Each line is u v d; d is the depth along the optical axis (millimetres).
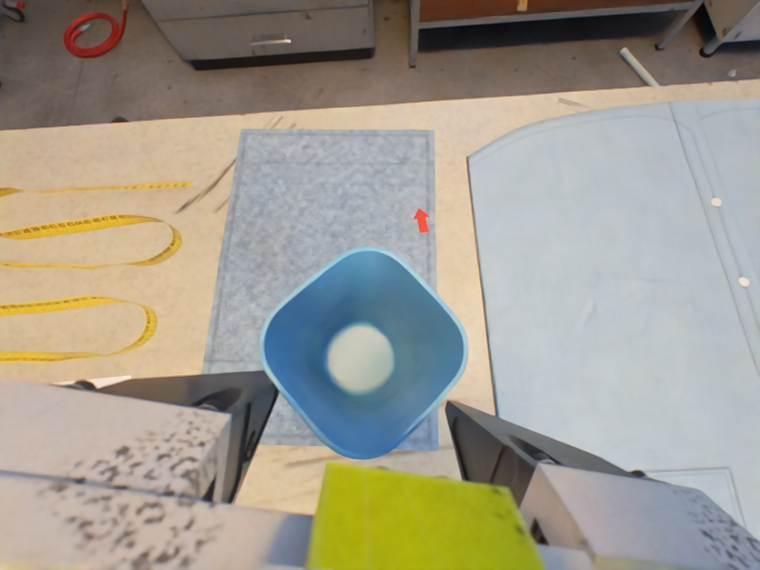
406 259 366
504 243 369
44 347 359
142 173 411
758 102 402
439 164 401
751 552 64
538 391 328
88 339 360
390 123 418
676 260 356
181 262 379
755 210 368
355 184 392
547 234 369
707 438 311
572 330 341
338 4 1256
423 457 319
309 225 381
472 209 383
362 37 1383
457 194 390
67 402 61
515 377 332
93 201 403
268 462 322
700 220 366
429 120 417
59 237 392
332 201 388
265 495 315
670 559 58
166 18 1273
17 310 365
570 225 371
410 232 374
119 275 378
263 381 108
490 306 352
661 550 59
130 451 54
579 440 315
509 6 1288
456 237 376
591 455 95
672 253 358
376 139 407
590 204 376
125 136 427
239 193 394
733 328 335
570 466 81
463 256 370
